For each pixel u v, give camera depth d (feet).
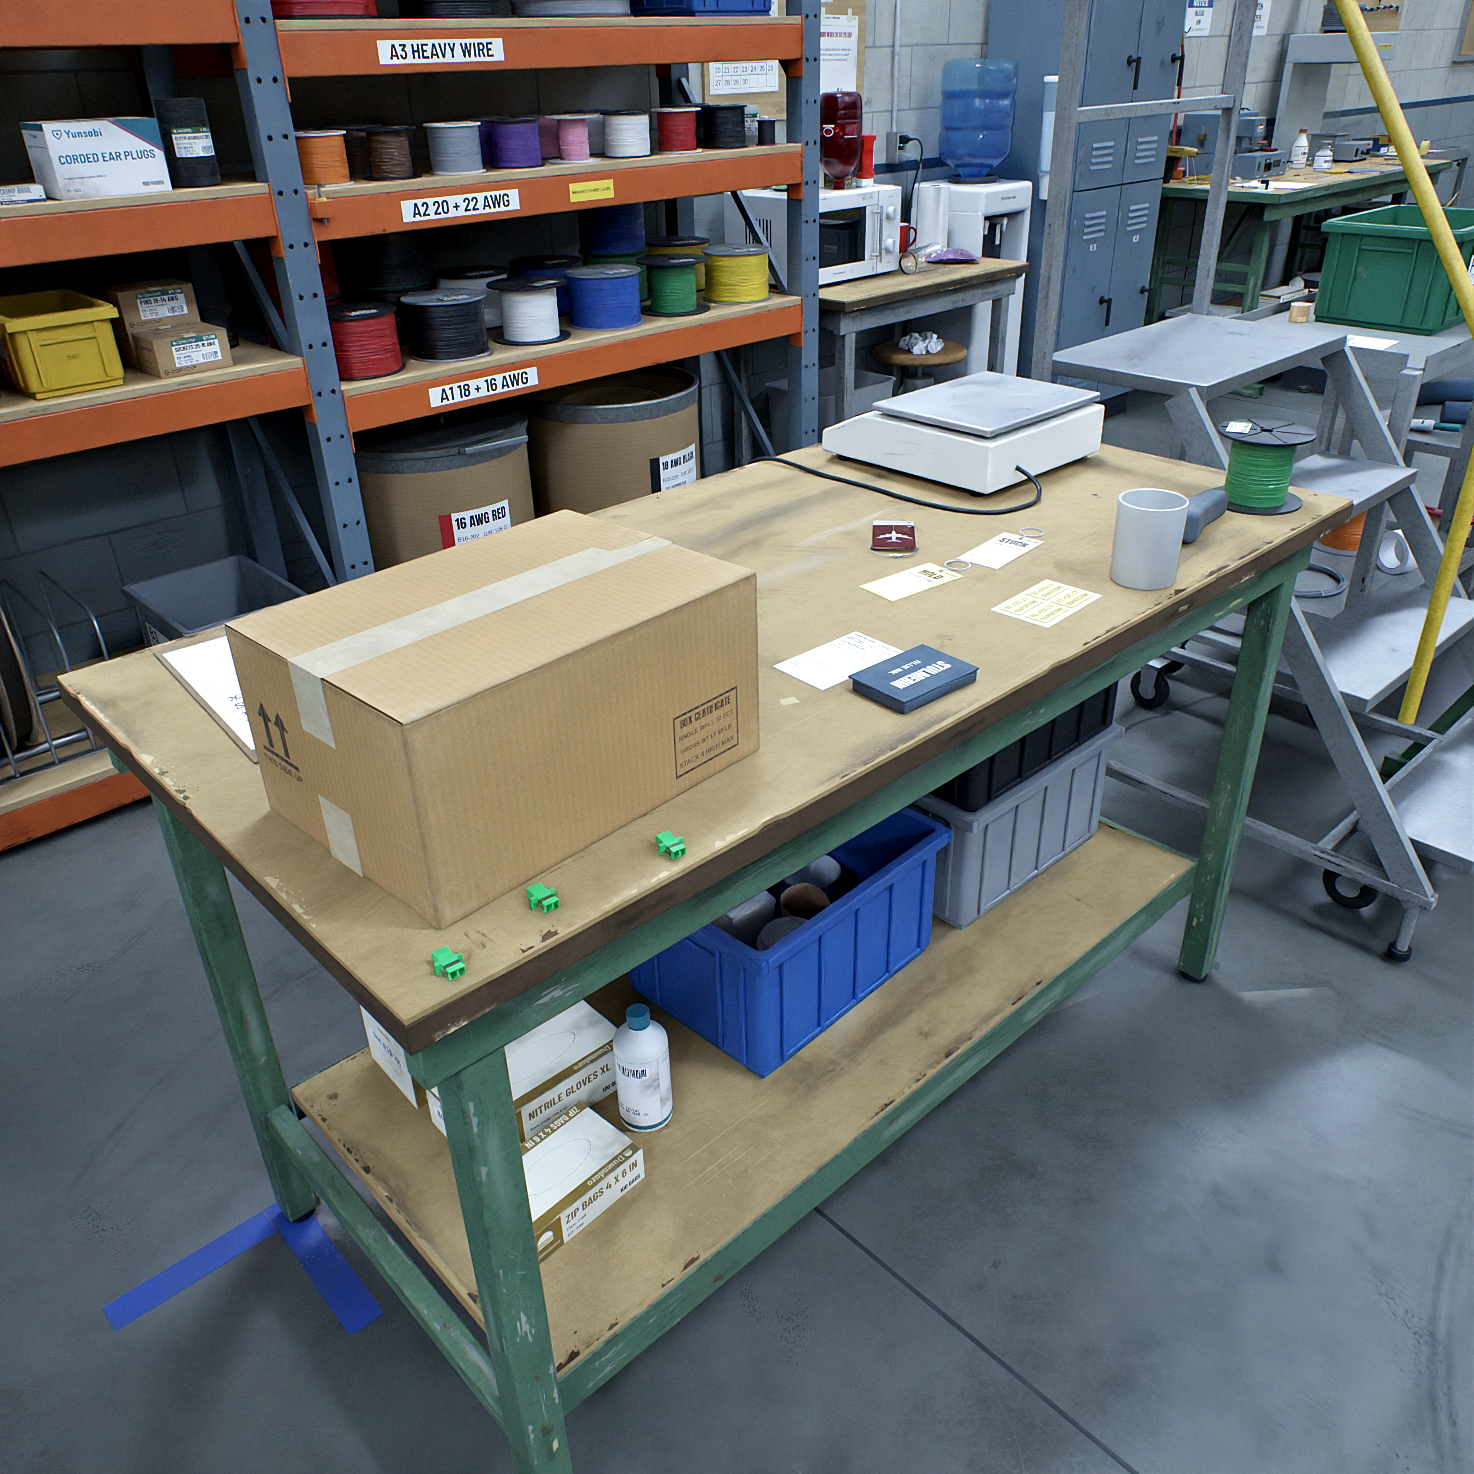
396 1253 4.649
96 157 7.300
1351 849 7.241
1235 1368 4.926
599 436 10.901
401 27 8.167
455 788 2.889
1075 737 6.218
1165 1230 5.501
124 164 7.415
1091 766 6.462
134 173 7.468
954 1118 6.100
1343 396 7.930
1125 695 9.967
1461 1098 6.138
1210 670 9.343
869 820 3.958
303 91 9.876
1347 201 17.854
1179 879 6.498
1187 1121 6.049
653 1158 4.935
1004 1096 6.219
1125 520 4.678
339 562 9.295
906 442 5.910
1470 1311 5.121
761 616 4.625
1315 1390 4.839
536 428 11.149
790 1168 4.875
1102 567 4.972
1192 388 6.750
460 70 8.542
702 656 3.400
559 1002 3.233
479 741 2.897
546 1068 5.072
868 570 5.003
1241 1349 4.996
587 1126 4.878
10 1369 5.046
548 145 9.958
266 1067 5.197
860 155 12.576
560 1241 4.565
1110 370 7.116
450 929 3.016
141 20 7.146
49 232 7.196
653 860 3.252
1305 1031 6.574
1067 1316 5.142
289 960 7.287
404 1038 2.765
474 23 8.494
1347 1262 5.337
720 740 3.585
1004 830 6.038
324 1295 5.309
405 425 10.225
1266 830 7.353
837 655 4.308
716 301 11.344
